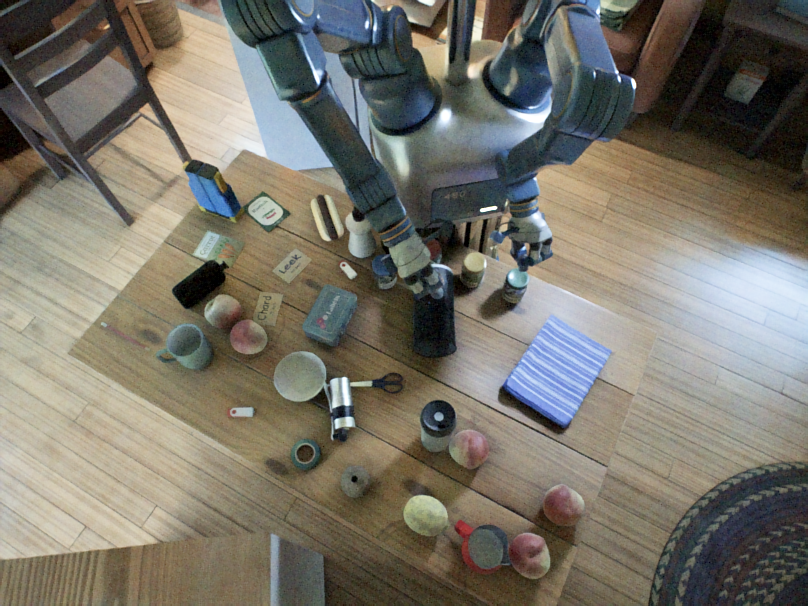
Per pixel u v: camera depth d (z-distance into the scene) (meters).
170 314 1.415
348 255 1.488
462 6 1.026
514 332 1.387
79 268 2.342
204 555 1.129
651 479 1.950
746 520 1.883
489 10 2.439
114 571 1.117
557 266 2.328
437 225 1.334
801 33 2.086
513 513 1.201
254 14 0.697
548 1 0.994
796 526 1.873
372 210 0.941
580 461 1.248
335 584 1.813
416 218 1.295
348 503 1.213
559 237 2.391
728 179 2.519
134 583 1.108
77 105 2.125
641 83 2.364
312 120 0.795
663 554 1.840
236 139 2.646
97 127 2.091
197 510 1.916
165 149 2.623
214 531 1.886
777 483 1.934
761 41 2.158
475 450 1.185
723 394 2.082
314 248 1.498
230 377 1.341
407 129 1.140
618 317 1.402
